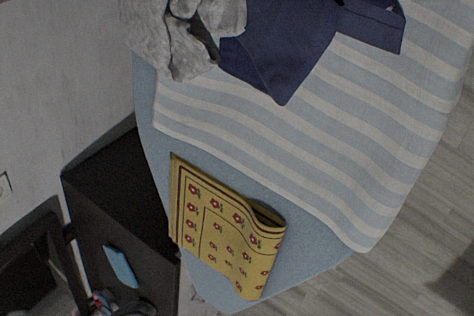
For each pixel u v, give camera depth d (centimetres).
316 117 39.4
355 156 38.9
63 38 88.8
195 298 127.2
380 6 26.5
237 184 53.2
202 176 56.1
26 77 86.2
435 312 153.8
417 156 33.9
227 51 41.0
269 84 38.0
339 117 37.6
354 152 38.7
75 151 116.1
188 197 61.2
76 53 95.3
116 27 101.3
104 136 123.9
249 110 44.5
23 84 86.6
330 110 37.8
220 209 58.0
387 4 26.2
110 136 126.4
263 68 37.9
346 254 47.9
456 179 117.2
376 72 32.1
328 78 35.8
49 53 87.9
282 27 34.7
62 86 97.8
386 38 29.3
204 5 35.4
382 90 32.7
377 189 38.4
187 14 36.8
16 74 83.1
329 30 30.9
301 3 31.2
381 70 31.6
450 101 29.6
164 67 43.2
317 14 30.4
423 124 31.4
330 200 44.3
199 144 53.0
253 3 35.2
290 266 56.0
